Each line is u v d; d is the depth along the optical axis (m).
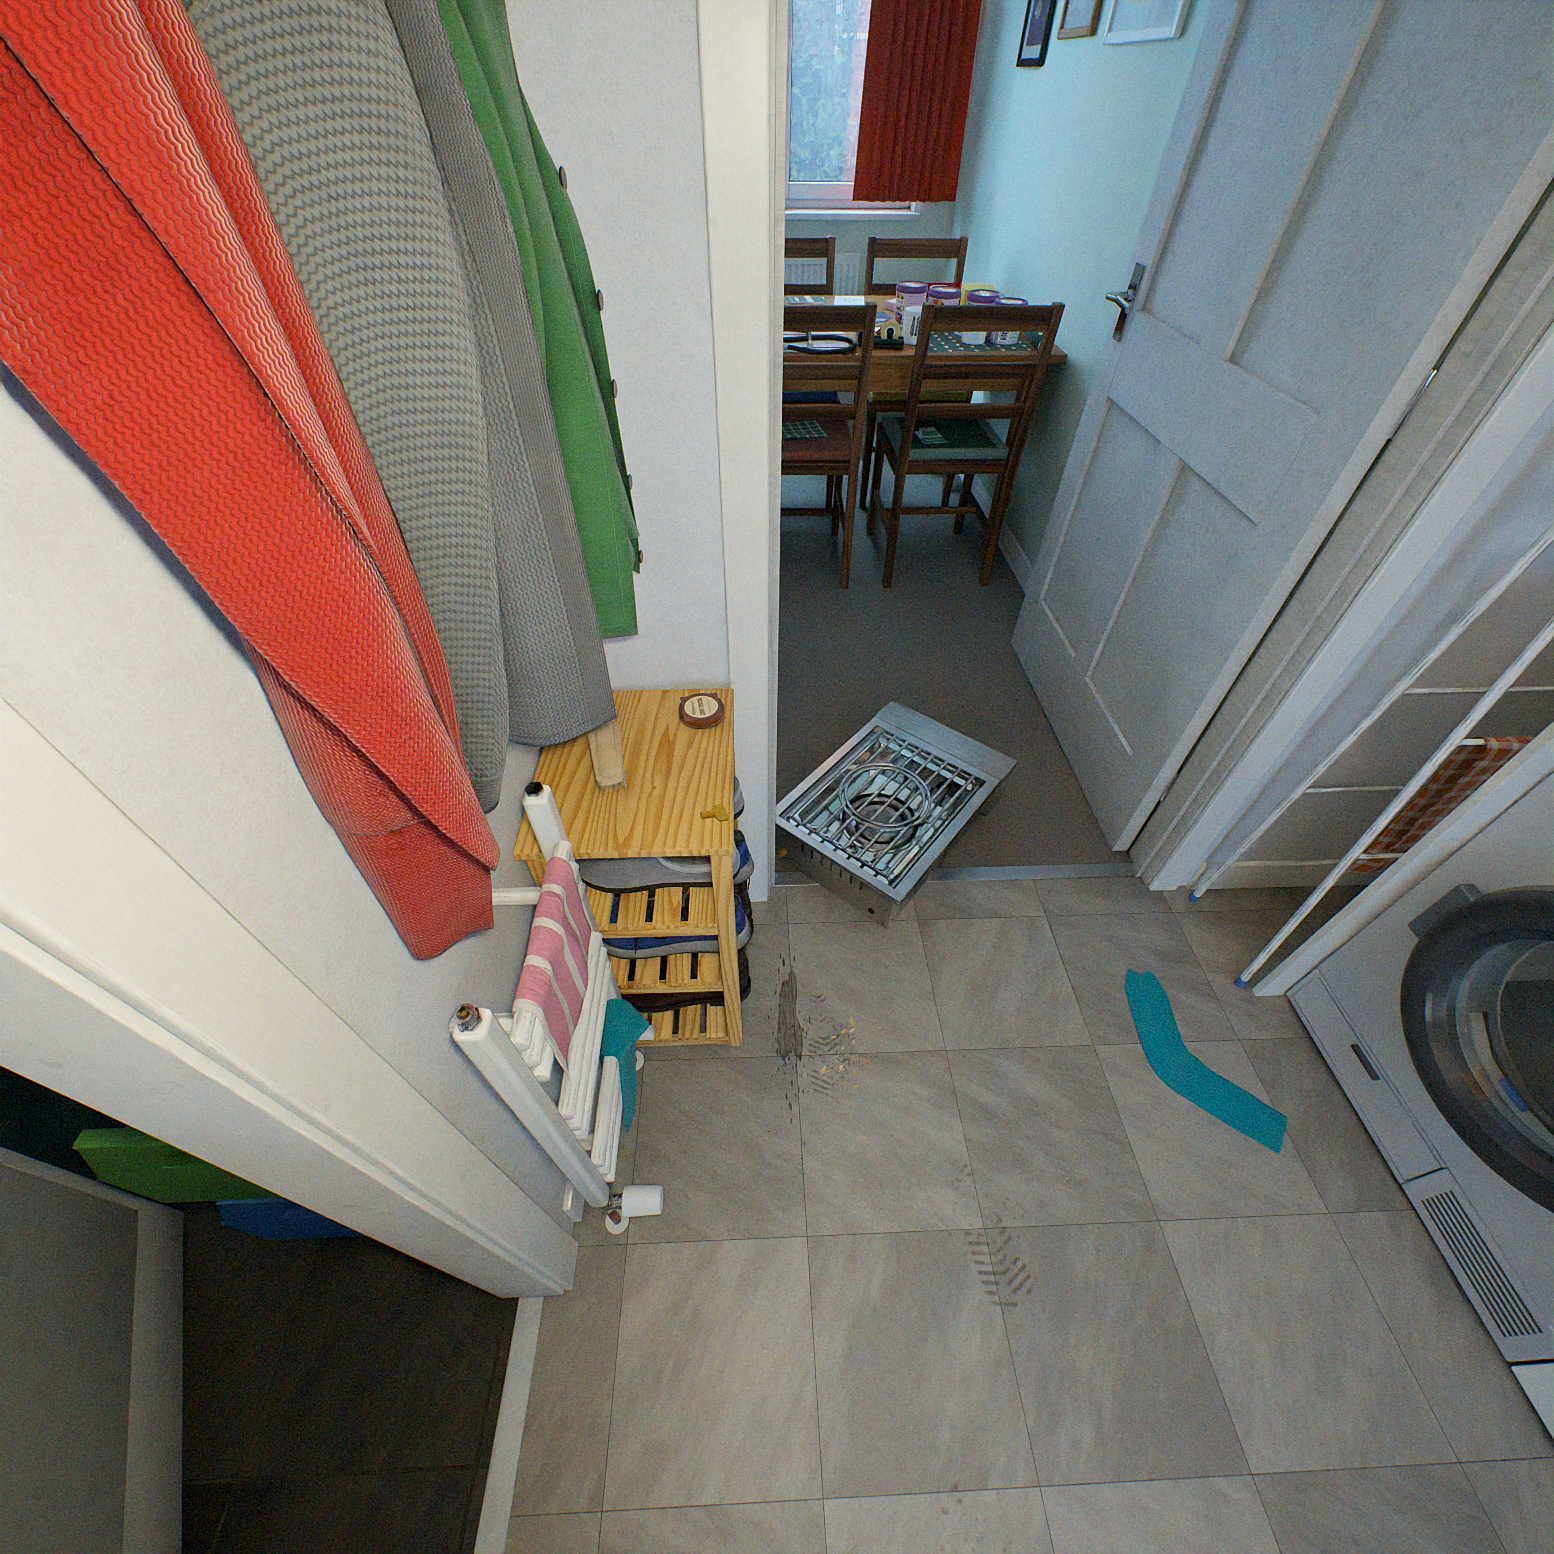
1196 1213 1.172
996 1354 1.040
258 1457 0.956
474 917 0.605
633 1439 0.972
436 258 0.395
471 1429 0.978
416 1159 0.604
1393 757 1.344
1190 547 1.402
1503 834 1.009
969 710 2.100
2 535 0.291
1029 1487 0.942
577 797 0.956
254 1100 0.430
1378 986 1.217
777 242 0.741
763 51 0.608
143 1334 0.977
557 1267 1.012
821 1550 0.900
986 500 2.966
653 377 0.807
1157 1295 1.092
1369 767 1.362
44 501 0.309
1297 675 1.180
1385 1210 1.177
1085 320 2.105
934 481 3.291
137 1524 0.850
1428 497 0.948
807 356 2.156
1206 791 1.415
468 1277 0.930
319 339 0.350
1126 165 1.865
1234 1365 1.033
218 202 0.255
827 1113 1.280
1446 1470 0.957
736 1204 1.175
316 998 0.471
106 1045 0.360
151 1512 0.875
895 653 2.305
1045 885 1.646
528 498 0.546
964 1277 1.106
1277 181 1.138
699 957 1.202
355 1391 1.005
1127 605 1.640
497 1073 0.628
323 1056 0.478
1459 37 0.860
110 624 0.340
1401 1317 1.075
